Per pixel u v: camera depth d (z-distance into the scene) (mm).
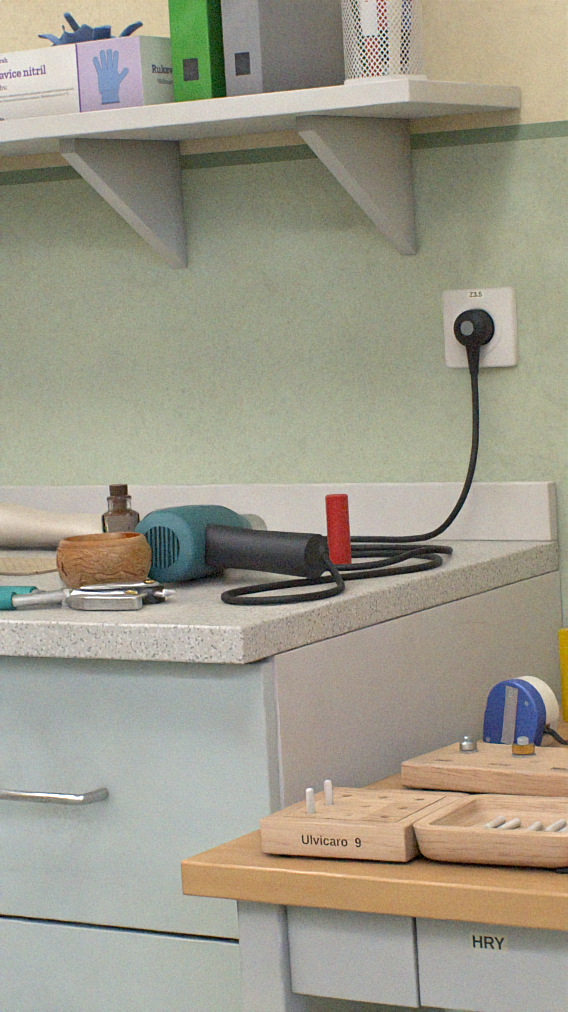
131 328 2856
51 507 2917
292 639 2158
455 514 2606
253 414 2784
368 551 2534
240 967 2166
